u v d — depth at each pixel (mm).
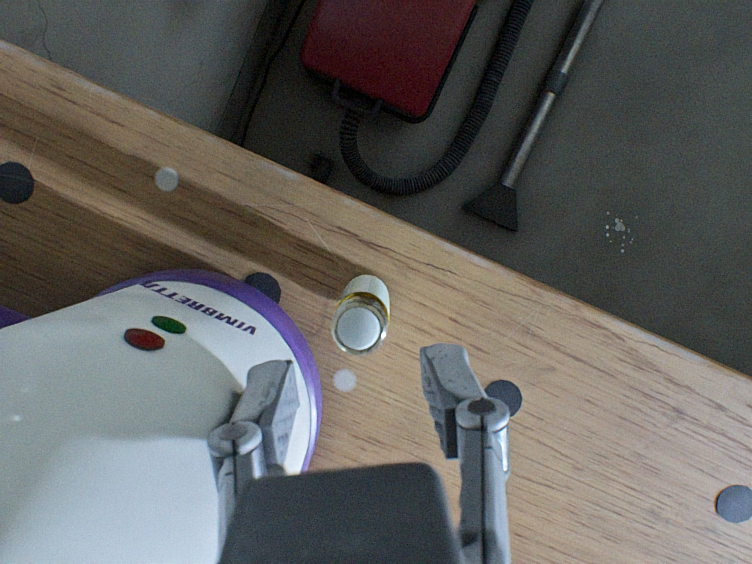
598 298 1128
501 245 1120
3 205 249
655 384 251
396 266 248
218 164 244
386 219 246
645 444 255
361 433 258
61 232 250
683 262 1113
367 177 1050
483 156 1099
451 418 131
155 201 247
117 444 133
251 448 123
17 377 137
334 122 1099
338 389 256
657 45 1061
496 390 253
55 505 123
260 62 1069
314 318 252
